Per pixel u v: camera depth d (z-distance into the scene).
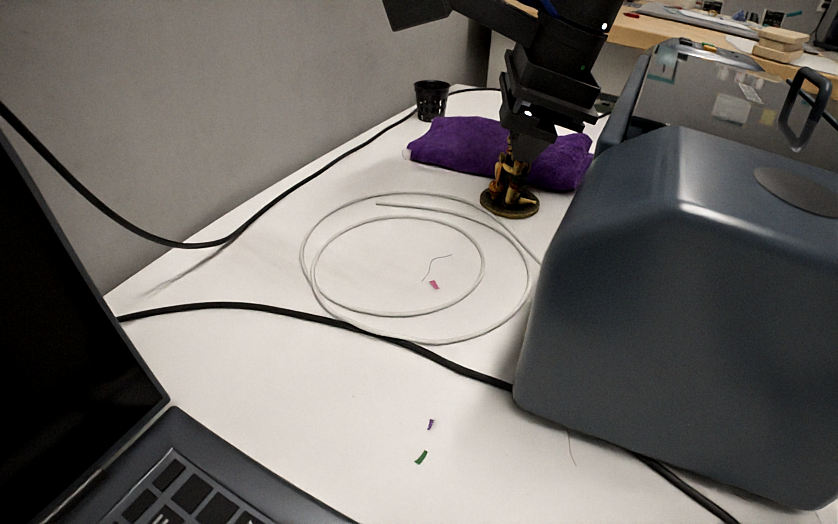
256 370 0.267
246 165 0.427
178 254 0.356
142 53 0.287
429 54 0.689
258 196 0.436
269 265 0.349
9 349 0.154
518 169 0.401
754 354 0.159
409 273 0.349
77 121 0.261
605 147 0.248
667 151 0.187
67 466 0.173
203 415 0.238
